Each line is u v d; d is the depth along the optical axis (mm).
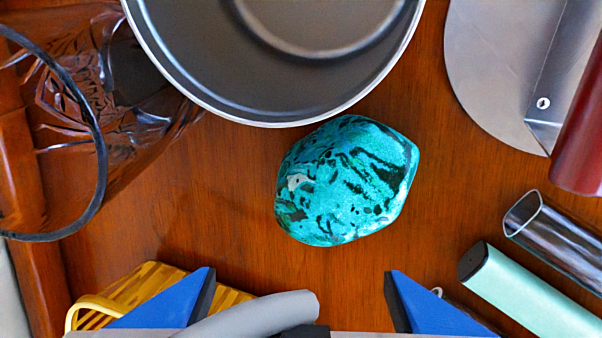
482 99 290
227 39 280
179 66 228
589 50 266
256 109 227
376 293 364
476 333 120
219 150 352
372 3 287
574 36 266
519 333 347
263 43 308
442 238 334
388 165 261
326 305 381
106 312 323
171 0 243
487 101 290
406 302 135
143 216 393
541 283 315
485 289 311
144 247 405
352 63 281
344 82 240
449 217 326
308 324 95
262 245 374
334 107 208
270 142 339
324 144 281
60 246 428
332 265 365
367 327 378
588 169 223
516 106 287
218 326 81
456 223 327
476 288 313
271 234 368
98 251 419
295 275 377
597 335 306
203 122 346
